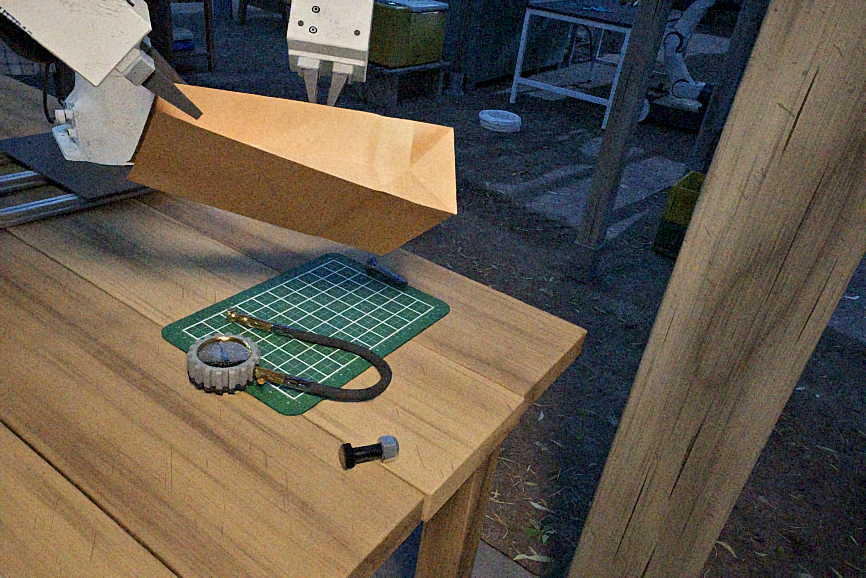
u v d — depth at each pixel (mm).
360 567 527
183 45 4756
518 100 5323
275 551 521
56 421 615
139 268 864
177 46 4715
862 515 1754
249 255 932
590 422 1943
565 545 1548
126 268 860
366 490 585
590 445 1856
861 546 1663
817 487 1824
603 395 2061
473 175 3668
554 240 3041
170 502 550
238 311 799
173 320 773
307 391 672
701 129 3784
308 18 650
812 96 683
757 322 797
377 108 4619
